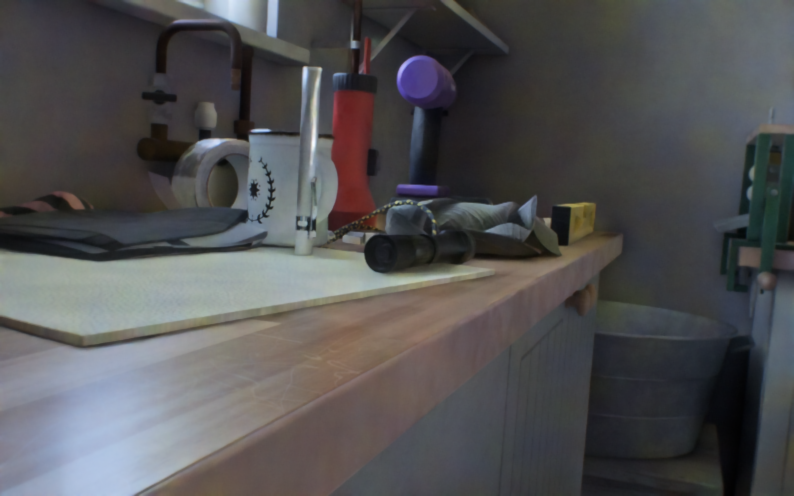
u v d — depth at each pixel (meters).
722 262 1.778
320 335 0.328
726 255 1.774
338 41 1.367
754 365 1.690
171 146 0.888
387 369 0.286
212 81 1.114
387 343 0.320
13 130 0.797
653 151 1.866
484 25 1.845
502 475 0.667
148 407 0.217
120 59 0.934
